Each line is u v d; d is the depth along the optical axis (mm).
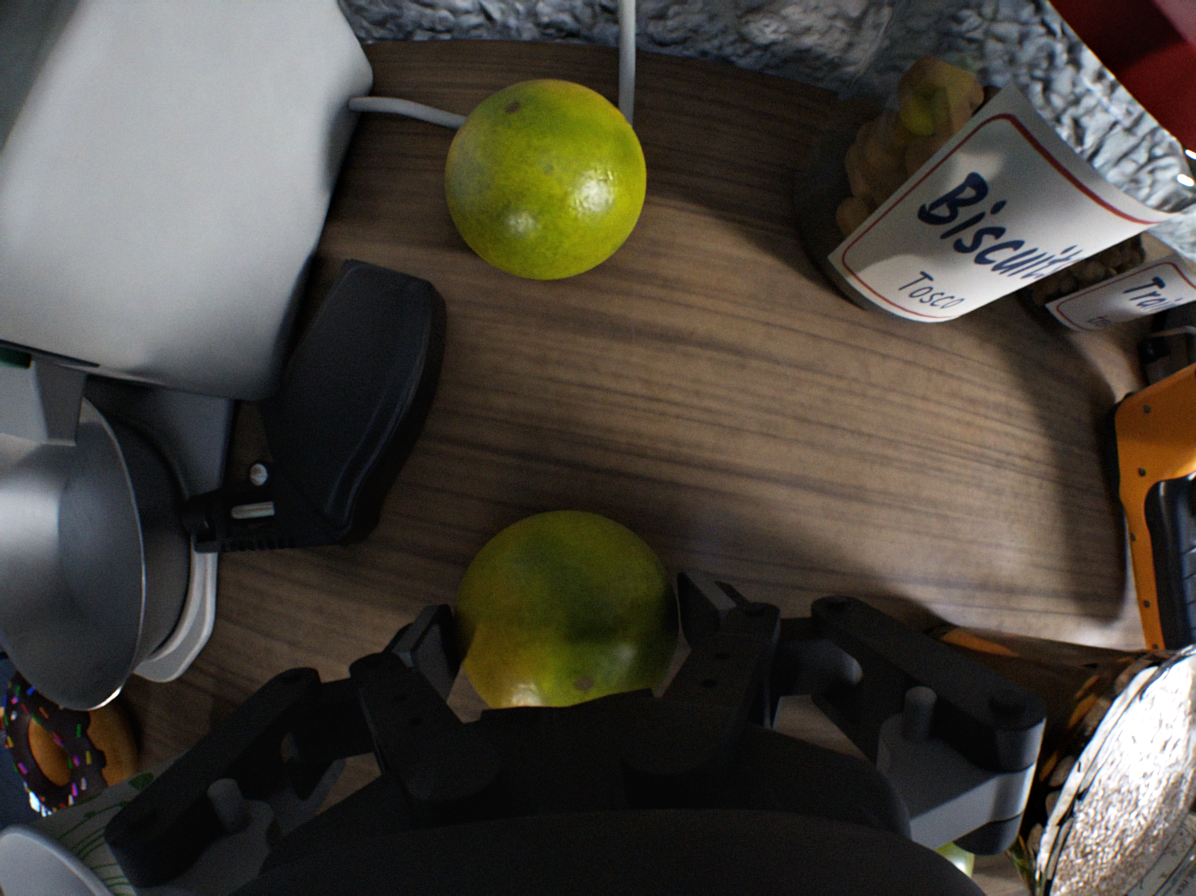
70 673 141
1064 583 186
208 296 125
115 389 177
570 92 127
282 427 154
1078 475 189
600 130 128
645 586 129
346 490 156
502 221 136
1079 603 185
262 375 161
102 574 169
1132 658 85
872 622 86
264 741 68
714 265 192
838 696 93
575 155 126
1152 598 163
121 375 125
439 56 198
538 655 115
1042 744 90
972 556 186
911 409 190
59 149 63
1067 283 164
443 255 191
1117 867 76
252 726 70
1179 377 136
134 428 176
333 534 157
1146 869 74
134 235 91
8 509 145
